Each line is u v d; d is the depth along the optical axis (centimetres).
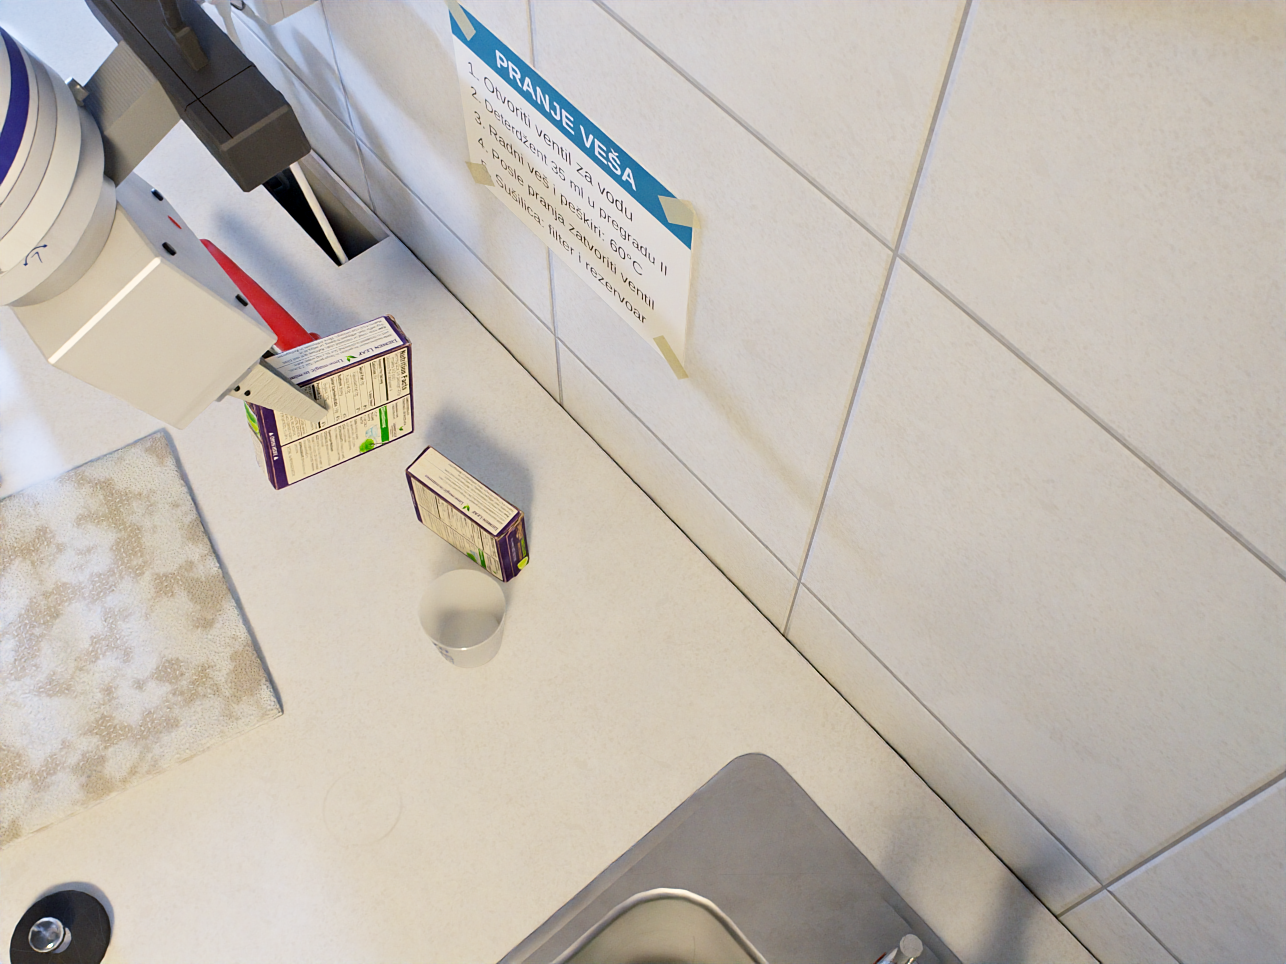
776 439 72.7
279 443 67.0
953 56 44.1
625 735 86.2
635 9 58.2
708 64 56.2
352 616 90.2
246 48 109.9
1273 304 39.5
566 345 90.7
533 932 79.8
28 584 90.1
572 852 82.4
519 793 84.2
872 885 81.4
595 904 80.7
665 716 86.9
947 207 49.1
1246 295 40.2
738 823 83.2
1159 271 42.4
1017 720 69.5
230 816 83.3
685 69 57.8
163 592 89.9
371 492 95.0
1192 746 57.5
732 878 81.5
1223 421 44.1
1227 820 58.8
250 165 46.1
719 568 92.6
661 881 81.4
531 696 87.5
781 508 77.8
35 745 84.5
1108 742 63.2
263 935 79.7
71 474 94.7
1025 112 43.0
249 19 104.5
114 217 48.7
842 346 61.1
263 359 60.7
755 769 85.0
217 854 82.1
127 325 48.8
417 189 96.3
